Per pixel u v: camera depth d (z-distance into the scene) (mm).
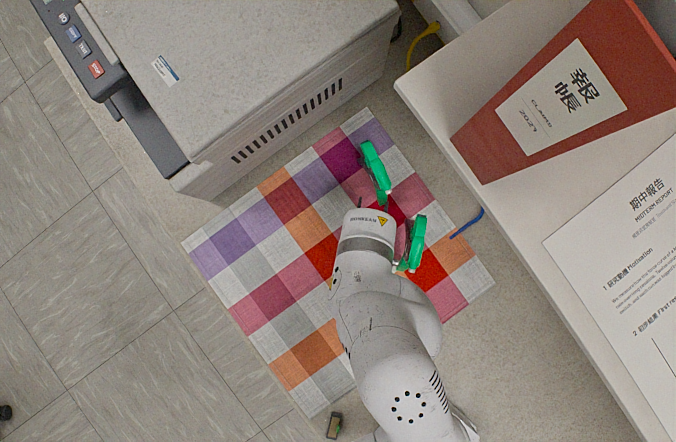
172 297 1718
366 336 582
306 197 986
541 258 474
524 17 482
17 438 1702
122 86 715
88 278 1720
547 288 474
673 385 469
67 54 693
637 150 478
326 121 992
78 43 694
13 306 1717
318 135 991
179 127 666
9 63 1745
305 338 978
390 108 993
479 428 973
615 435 972
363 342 578
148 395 1708
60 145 1735
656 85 186
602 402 974
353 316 631
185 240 983
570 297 473
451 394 975
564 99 255
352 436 973
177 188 783
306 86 719
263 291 980
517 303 981
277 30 670
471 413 974
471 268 982
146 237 1725
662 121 478
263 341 977
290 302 980
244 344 1714
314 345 977
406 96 480
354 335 604
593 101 232
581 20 203
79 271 1721
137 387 1709
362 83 932
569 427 973
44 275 1721
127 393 1708
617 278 473
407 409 514
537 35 481
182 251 984
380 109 992
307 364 976
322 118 977
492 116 354
